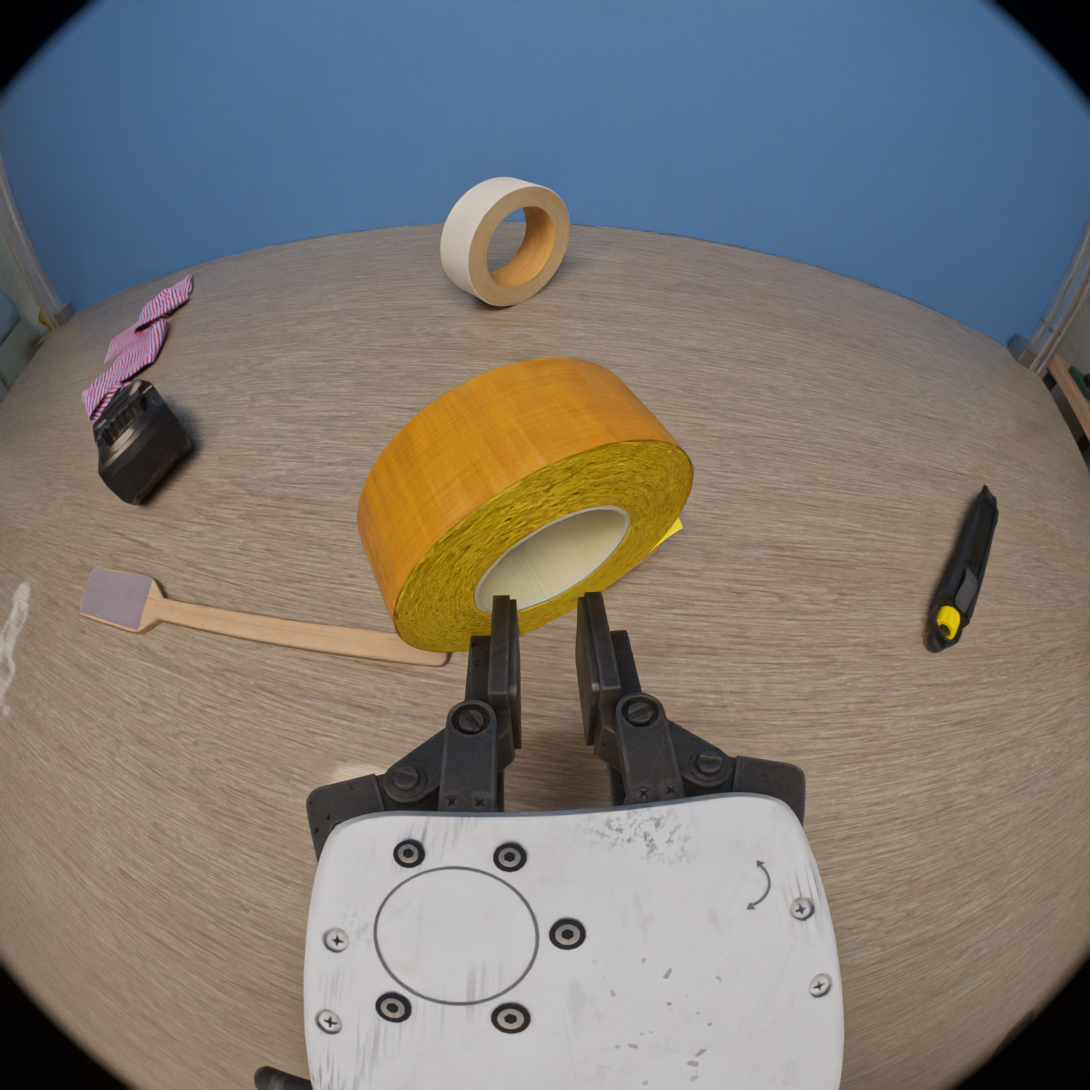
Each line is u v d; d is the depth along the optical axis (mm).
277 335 396
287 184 434
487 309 396
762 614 254
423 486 146
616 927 58
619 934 57
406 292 417
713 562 271
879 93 235
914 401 350
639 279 423
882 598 255
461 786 93
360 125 374
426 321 389
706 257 455
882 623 247
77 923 112
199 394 361
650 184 428
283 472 309
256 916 162
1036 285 326
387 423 328
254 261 498
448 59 306
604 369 180
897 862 169
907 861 168
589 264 437
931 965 117
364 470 308
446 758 99
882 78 216
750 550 275
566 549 233
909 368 376
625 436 148
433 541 140
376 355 368
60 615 246
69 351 469
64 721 202
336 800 94
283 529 286
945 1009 83
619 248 457
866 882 167
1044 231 248
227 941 149
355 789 97
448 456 145
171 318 449
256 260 499
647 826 77
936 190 306
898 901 154
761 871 65
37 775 172
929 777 193
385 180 444
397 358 365
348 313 404
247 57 252
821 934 50
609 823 78
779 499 293
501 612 138
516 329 379
